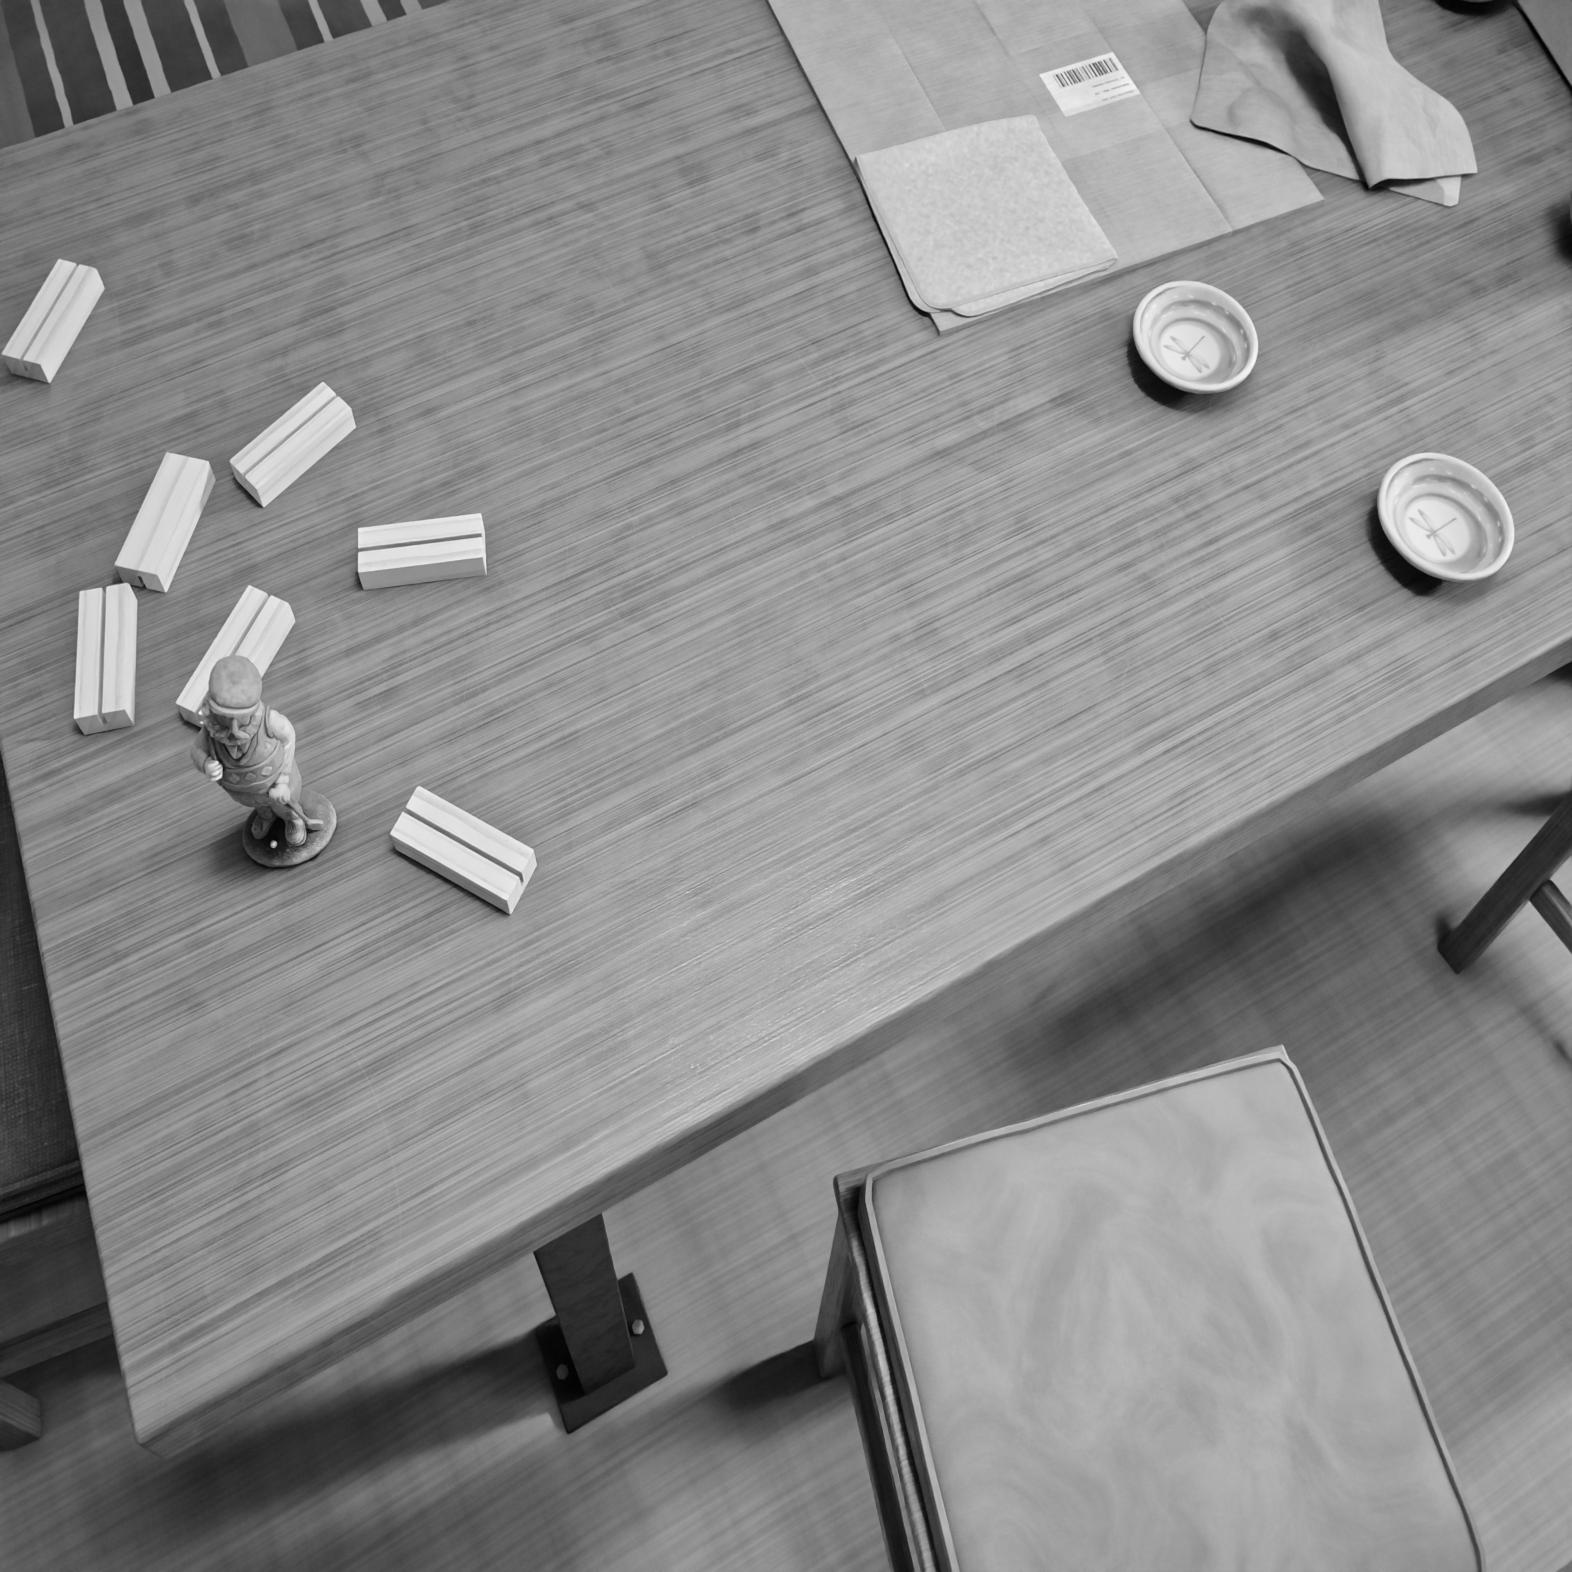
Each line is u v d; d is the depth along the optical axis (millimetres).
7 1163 1057
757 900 855
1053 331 1068
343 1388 1453
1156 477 1007
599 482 995
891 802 886
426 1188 774
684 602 951
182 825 870
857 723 911
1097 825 882
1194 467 1011
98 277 1059
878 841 874
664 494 991
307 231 1100
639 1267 1513
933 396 1037
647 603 950
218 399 1022
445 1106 795
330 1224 765
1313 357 1061
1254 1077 1108
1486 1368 1483
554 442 1010
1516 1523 1418
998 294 1073
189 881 853
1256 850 1748
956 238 1097
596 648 933
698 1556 1391
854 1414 1452
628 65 1195
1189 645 943
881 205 1114
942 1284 1030
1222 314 1058
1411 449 1023
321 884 854
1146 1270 1035
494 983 828
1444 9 1249
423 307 1066
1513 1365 1484
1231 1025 1647
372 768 890
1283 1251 1042
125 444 1002
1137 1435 984
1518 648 947
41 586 947
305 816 840
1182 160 1149
